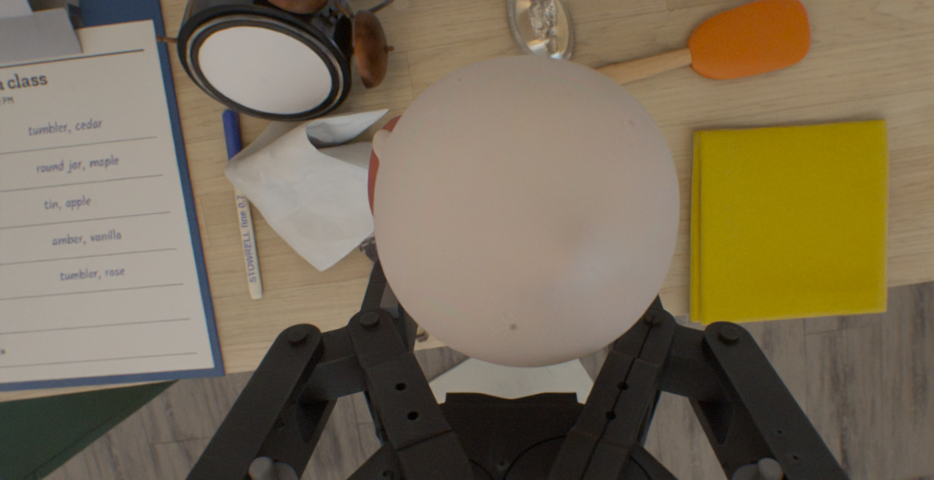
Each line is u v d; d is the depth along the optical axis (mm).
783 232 446
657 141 100
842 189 439
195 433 1518
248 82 382
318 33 352
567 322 97
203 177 465
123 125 455
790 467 116
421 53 442
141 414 1514
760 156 437
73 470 1552
